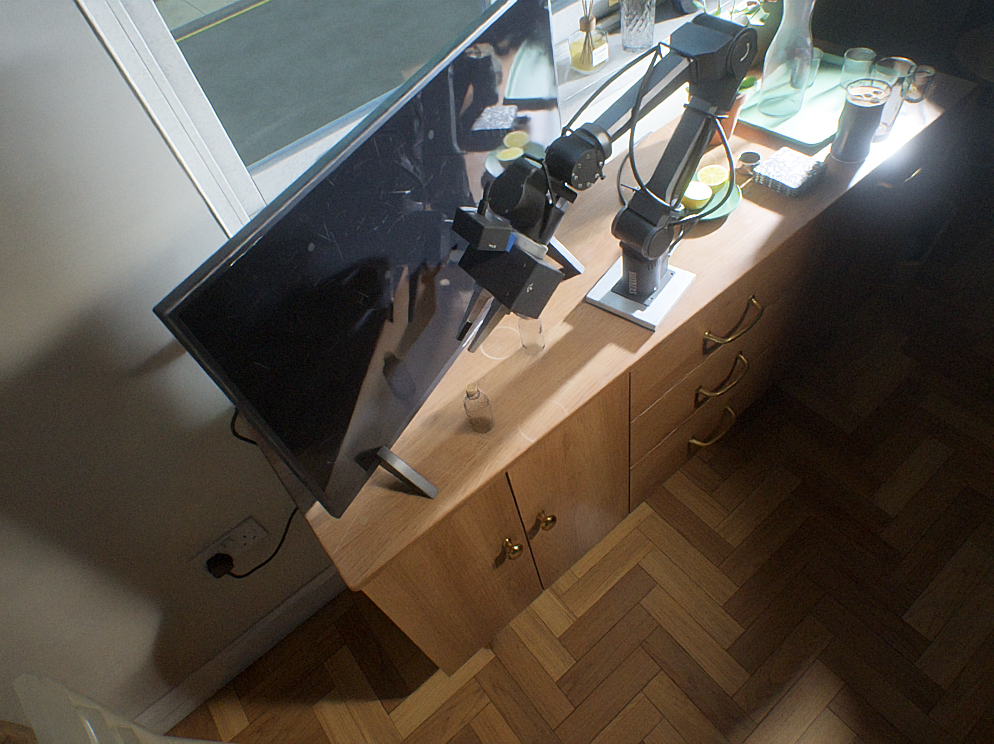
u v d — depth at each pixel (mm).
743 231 1169
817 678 1388
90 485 1030
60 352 880
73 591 1130
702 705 1391
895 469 1655
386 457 903
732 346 1287
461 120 825
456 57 775
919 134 1270
